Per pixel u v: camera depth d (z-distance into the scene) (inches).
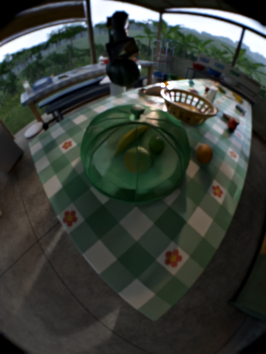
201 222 10.57
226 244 33.40
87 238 9.77
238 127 20.49
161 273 8.37
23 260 27.99
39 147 15.46
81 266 30.61
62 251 32.40
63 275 28.23
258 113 62.98
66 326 17.31
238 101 33.85
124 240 9.84
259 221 36.24
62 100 50.38
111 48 9.39
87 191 12.06
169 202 11.64
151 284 7.88
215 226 10.28
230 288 24.07
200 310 21.65
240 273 26.40
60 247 33.00
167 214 11.04
